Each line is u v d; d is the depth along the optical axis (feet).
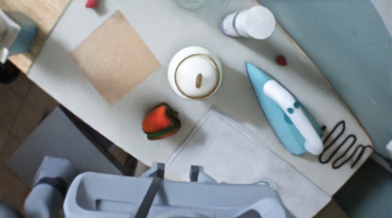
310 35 1.504
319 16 1.184
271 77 1.766
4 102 4.355
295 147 1.864
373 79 1.231
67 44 1.609
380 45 0.911
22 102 4.423
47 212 1.843
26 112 4.505
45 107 4.534
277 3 1.476
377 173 4.963
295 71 1.894
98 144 2.620
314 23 1.306
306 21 1.371
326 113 2.063
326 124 2.103
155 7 1.612
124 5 1.578
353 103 1.895
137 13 1.610
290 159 2.176
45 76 1.660
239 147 2.053
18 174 2.518
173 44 1.716
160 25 1.659
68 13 1.536
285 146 2.001
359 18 0.892
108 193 0.606
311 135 1.560
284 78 1.902
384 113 1.455
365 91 1.472
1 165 4.822
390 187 4.431
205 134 1.972
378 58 1.010
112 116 1.836
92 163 2.582
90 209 0.525
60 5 1.507
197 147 2.003
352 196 5.198
